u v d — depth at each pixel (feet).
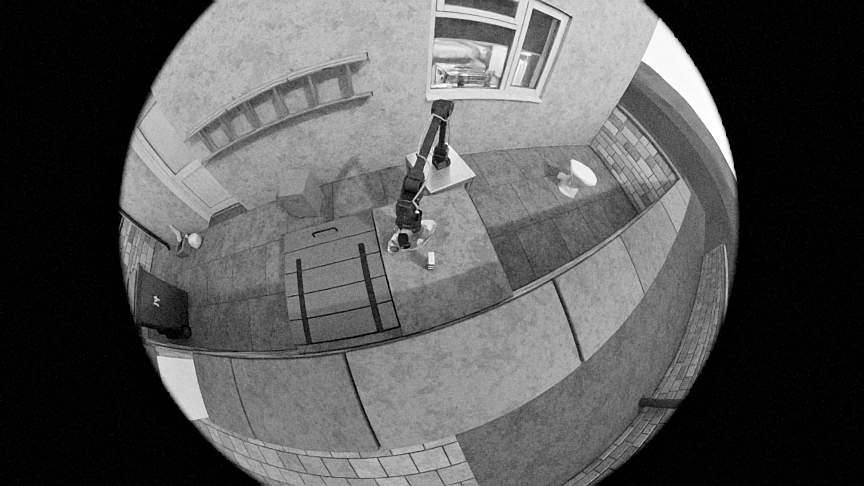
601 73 4.809
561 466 1.996
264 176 5.358
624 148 7.363
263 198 6.142
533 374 1.381
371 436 1.038
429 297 2.769
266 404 0.978
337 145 5.706
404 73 4.316
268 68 2.670
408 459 2.780
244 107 2.880
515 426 3.351
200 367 0.869
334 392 1.226
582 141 9.397
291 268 2.845
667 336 3.897
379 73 4.104
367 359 1.432
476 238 3.262
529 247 6.169
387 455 2.809
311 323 2.465
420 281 2.876
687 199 3.376
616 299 1.702
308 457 2.235
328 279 2.830
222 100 2.518
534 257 6.001
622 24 2.184
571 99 6.232
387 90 4.643
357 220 3.361
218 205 5.765
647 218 2.439
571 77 5.130
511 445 2.976
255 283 4.917
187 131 2.296
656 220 2.475
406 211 2.264
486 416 1.187
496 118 6.661
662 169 5.171
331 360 1.380
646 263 1.957
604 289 1.775
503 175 7.653
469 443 3.138
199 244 5.047
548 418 3.350
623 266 1.926
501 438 3.163
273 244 5.657
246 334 4.022
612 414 2.780
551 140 8.680
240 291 4.675
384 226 3.277
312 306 2.595
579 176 6.215
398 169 7.455
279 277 5.147
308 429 0.951
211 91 2.090
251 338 4.017
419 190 2.162
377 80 4.271
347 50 3.237
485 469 2.517
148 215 2.487
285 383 1.170
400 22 2.971
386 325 2.579
